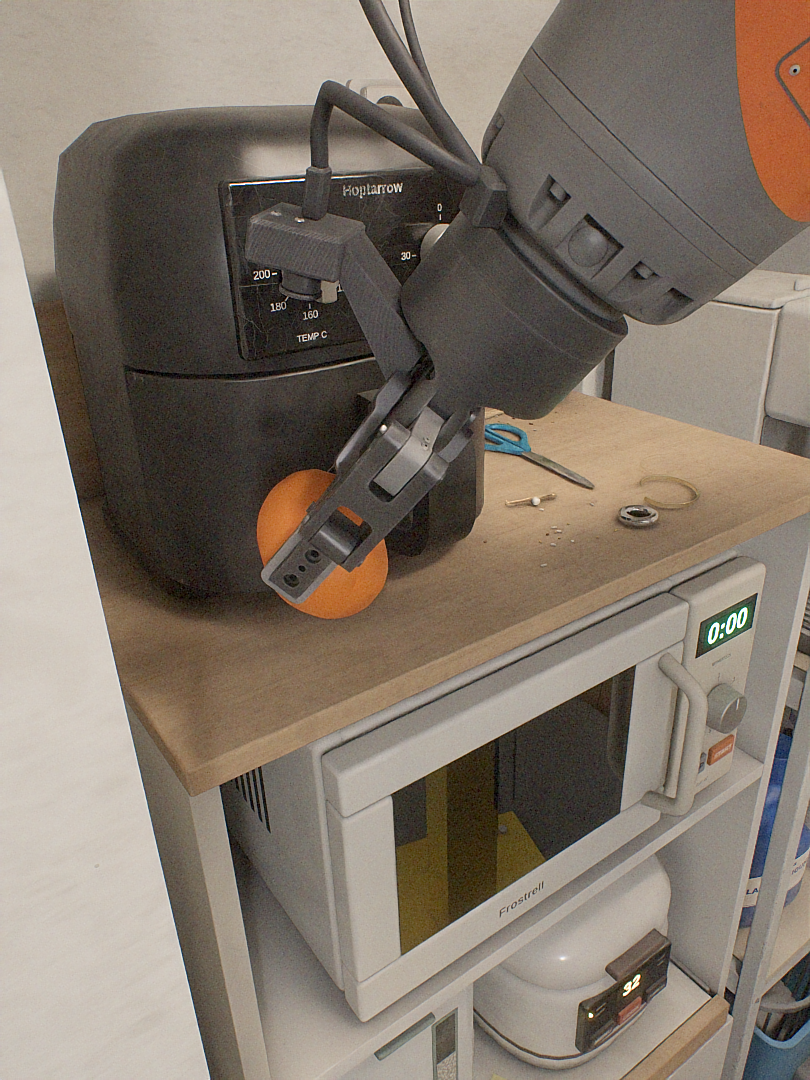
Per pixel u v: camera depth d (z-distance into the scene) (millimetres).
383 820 553
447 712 567
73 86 646
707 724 763
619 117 229
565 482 733
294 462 483
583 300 275
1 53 612
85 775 174
